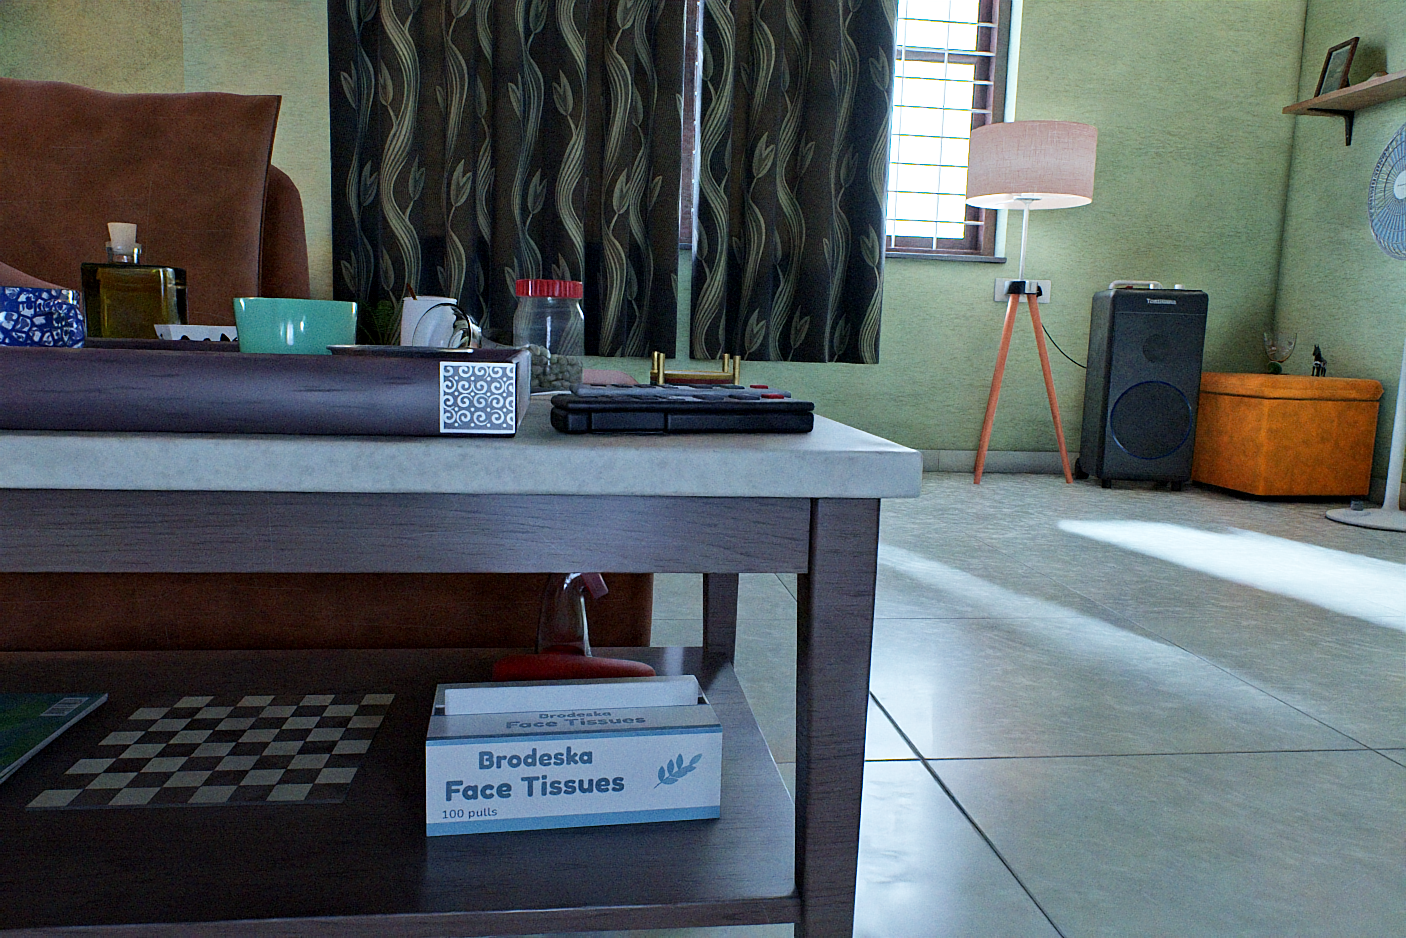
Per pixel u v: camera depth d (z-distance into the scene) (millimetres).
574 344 3507
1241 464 3422
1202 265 3910
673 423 634
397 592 1269
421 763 822
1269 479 3343
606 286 3496
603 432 620
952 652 1641
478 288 3552
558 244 3464
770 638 1685
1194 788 1163
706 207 3509
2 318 595
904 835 1031
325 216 3491
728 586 1121
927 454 3871
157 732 859
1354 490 3406
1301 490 3370
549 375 986
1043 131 3271
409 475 546
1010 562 2325
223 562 564
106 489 531
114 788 755
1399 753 1284
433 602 1276
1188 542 2631
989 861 985
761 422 656
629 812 732
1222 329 3958
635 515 589
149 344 801
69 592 1220
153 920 597
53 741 842
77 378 546
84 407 549
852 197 3646
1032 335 3865
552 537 585
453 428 577
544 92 3469
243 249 1686
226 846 683
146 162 1646
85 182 1611
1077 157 3303
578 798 723
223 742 843
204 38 3366
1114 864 987
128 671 1012
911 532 2647
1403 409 2974
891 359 3810
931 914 891
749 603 1899
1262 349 3990
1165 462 3524
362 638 1273
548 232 3503
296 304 693
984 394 3875
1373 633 1831
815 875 631
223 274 1660
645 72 3517
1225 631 1813
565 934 844
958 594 2017
